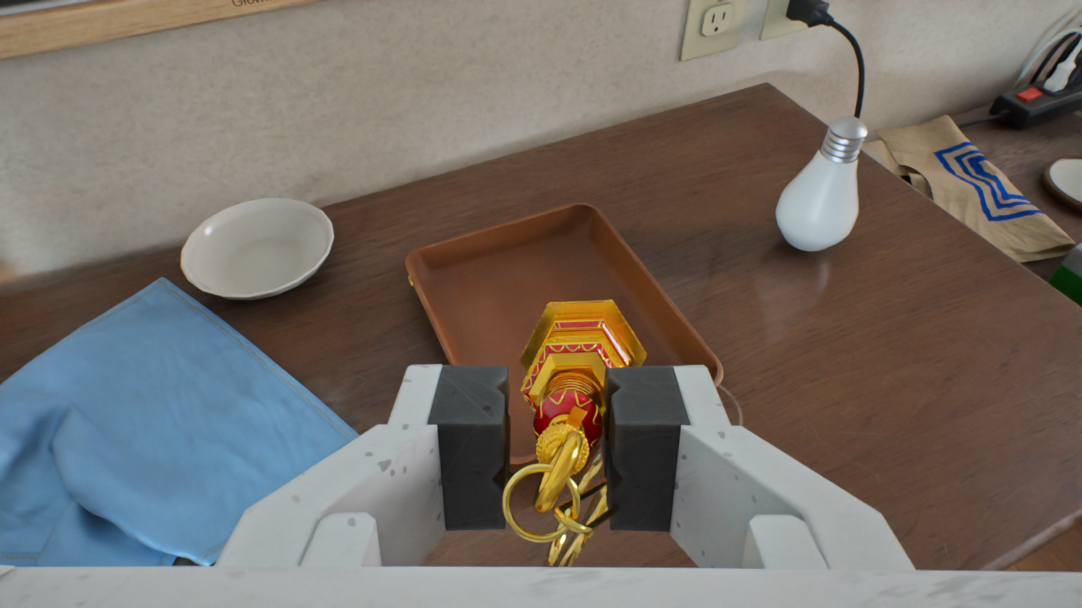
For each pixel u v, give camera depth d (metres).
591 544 0.393
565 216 0.552
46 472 0.420
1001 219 0.794
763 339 0.496
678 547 0.392
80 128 0.493
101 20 0.434
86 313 0.509
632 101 0.708
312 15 0.511
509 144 0.674
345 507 0.074
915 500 0.412
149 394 0.459
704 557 0.088
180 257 0.550
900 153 0.879
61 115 0.482
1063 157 0.865
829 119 0.877
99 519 0.397
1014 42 0.946
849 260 0.551
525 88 0.638
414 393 0.093
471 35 0.578
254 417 0.447
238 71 0.514
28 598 0.052
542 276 0.532
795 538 0.067
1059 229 0.765
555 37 0.616
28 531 0.395
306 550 0.066
